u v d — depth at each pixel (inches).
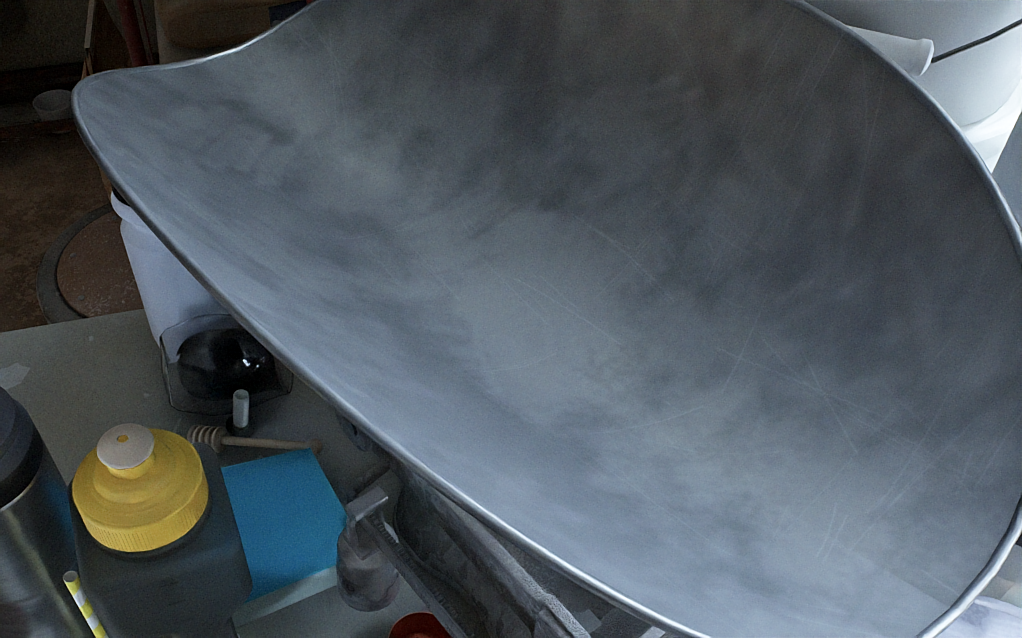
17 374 30.89
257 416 30.02
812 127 17.27
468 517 18.86
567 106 20.72
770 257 17.69
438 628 24.84
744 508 15.65
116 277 52.27
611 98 20.08
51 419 29.69
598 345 18.86
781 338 17.23
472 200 21.46
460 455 14.02
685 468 16.50
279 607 24.43
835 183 16.97
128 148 17.60
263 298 15.15
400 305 19.29
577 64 20.57
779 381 16.98
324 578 24.50
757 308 17.65
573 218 20.30
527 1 21.26
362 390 14.01
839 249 16.86
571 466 16.05
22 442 16.98
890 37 19.99
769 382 17.06
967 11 20.06
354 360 15.51
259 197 20.43
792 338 17.11
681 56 19.01
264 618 25.41
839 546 14.77
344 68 23.56
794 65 17.46
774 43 17.70
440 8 22.59
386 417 13.32
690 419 17.29
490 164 21.56
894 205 16.24
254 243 18.15
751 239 17.97
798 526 15.21
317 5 24.11
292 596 24.36
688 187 18.91
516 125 21.41
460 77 22.27
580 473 15.91
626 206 19.69
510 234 20.81
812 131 17.26
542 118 21.06
